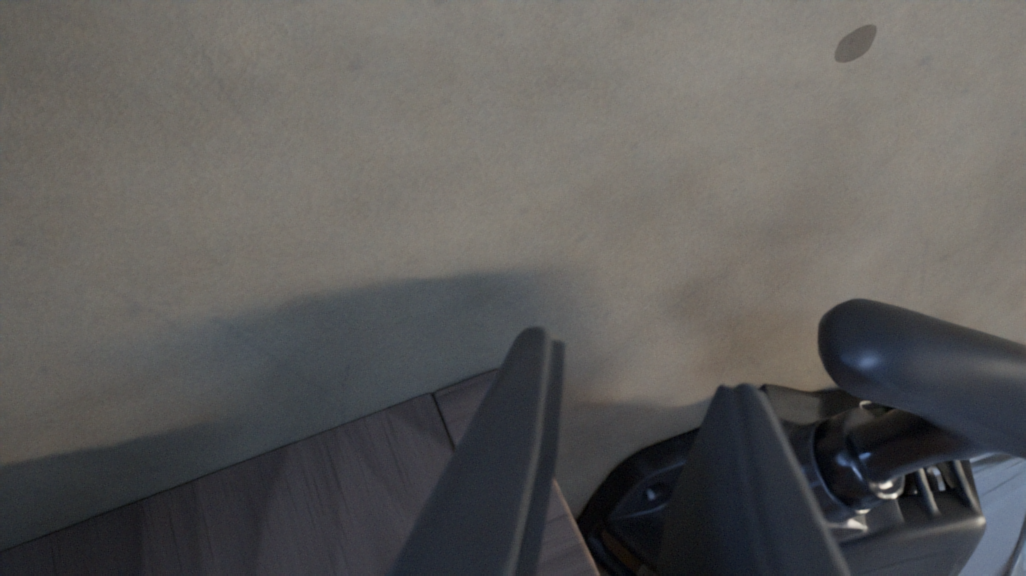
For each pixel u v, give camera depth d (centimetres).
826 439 25.4
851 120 19.9
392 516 19.9
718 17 16.6
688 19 16.4
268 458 20.8
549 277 20.1
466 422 20.9
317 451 20.8
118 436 18.8
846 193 21.7
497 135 16.7
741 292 23.1
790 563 5.8
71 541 20.1
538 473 6.0
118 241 15.5
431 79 15.4
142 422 18.8
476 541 5.3
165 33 13.3
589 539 28.2
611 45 16.2
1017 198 24.5
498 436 6.1
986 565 37.5
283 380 19.4
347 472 20.5
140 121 14.1
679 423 26.7
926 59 19.3
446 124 16.2
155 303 16.7
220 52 13.8
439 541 5.3
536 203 18.3
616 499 27.0
